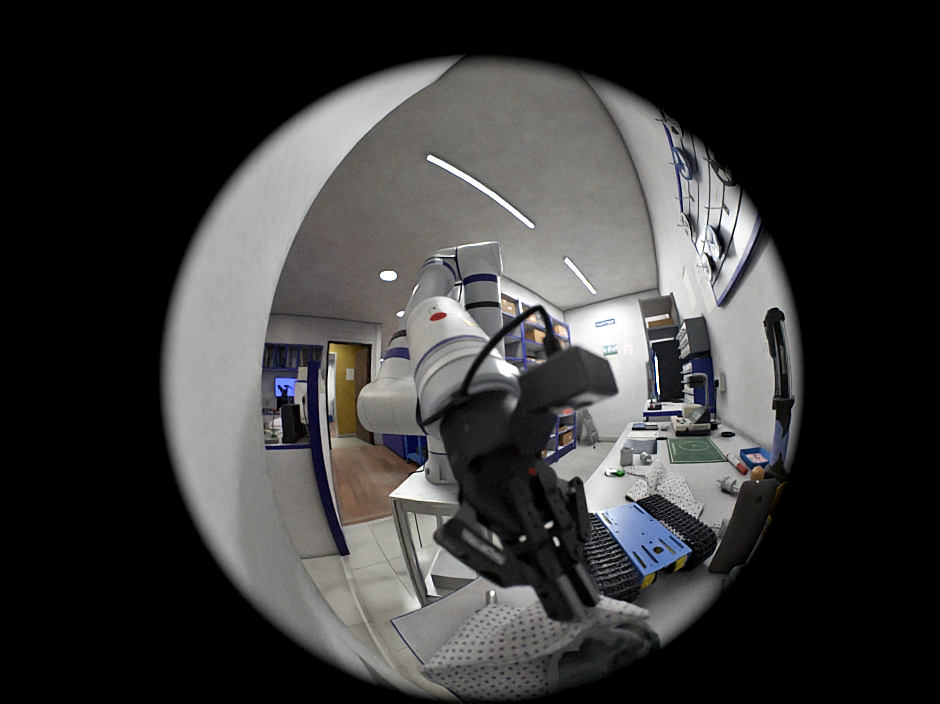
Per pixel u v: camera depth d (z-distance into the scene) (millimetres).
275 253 80
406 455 2757
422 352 192
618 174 790
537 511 110
